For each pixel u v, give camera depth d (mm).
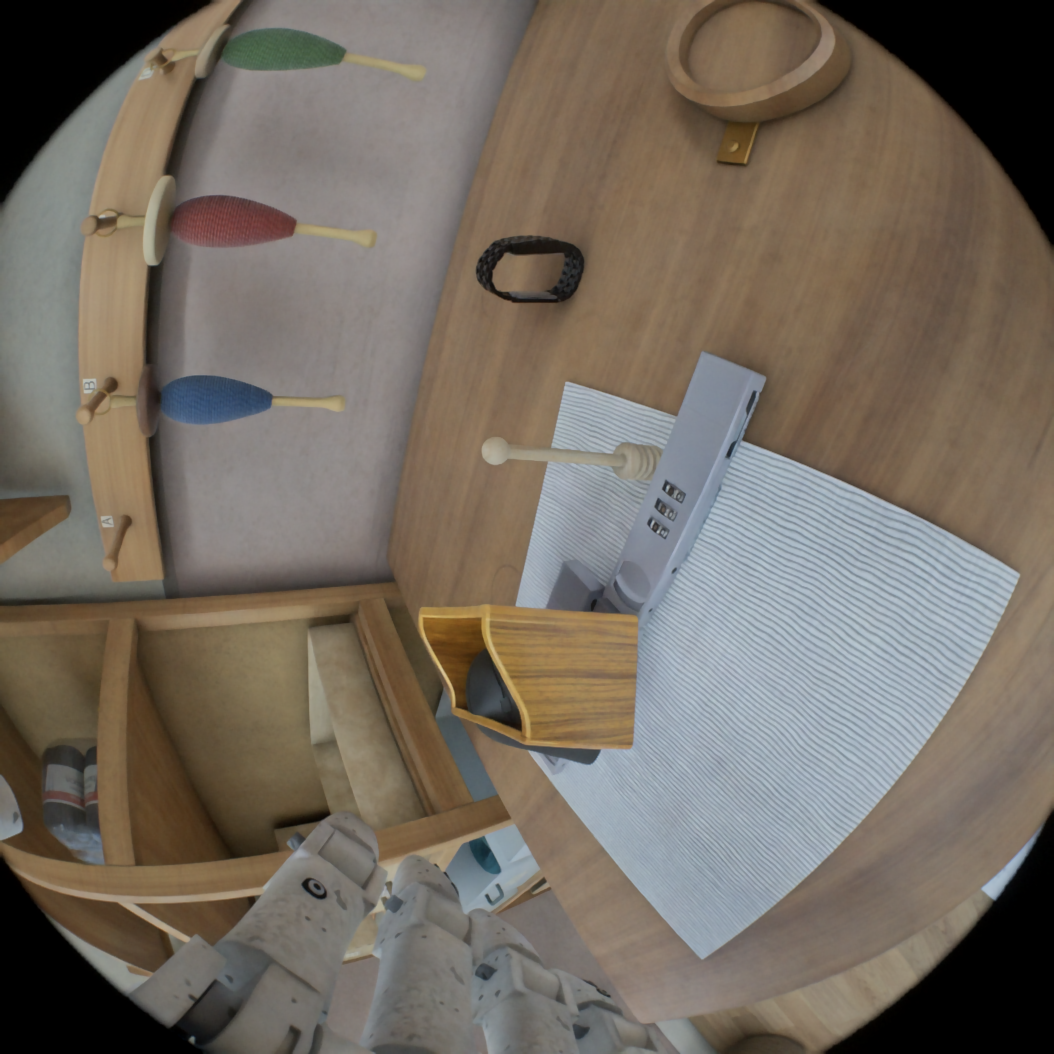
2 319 266
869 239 145
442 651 279
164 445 474
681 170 224
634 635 252
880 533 158
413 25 307
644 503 251
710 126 199
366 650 662
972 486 125
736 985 191
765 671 206
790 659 194
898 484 152
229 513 571
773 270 190
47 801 343
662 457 238
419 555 591
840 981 621
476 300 442
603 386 300
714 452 211
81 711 566
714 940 212
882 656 156
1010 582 109
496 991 53
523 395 380
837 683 173
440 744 536
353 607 703
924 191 113
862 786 156
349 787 805
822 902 161
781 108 150
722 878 215
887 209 133
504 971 57
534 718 211
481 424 441
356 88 340
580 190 301
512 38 356
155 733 599
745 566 216
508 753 425
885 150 121
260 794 941
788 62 134
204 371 454
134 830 317
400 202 447
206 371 455
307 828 1045
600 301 296
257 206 311
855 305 158
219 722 742
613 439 291
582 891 331
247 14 206
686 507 227
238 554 612
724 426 205
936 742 132
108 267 305
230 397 397
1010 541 111
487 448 203
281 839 991
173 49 159
